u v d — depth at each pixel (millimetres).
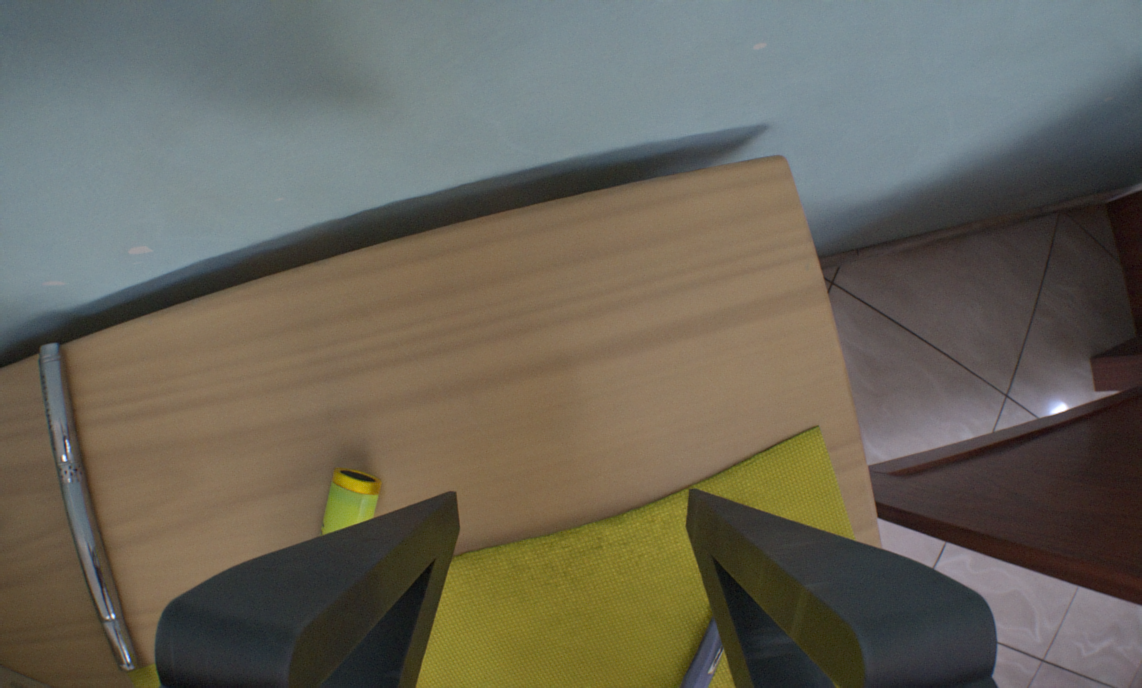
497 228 236
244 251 238
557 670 224
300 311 228
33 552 209
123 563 214
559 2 133
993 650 64
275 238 236
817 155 322
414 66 144
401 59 139
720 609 118
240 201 189
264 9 103
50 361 207
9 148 103
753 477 234
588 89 184
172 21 94
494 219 236
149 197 160
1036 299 1052
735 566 110
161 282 238
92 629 209
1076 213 1077
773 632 108
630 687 225
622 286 237
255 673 62
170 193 163
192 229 196
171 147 139
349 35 122
